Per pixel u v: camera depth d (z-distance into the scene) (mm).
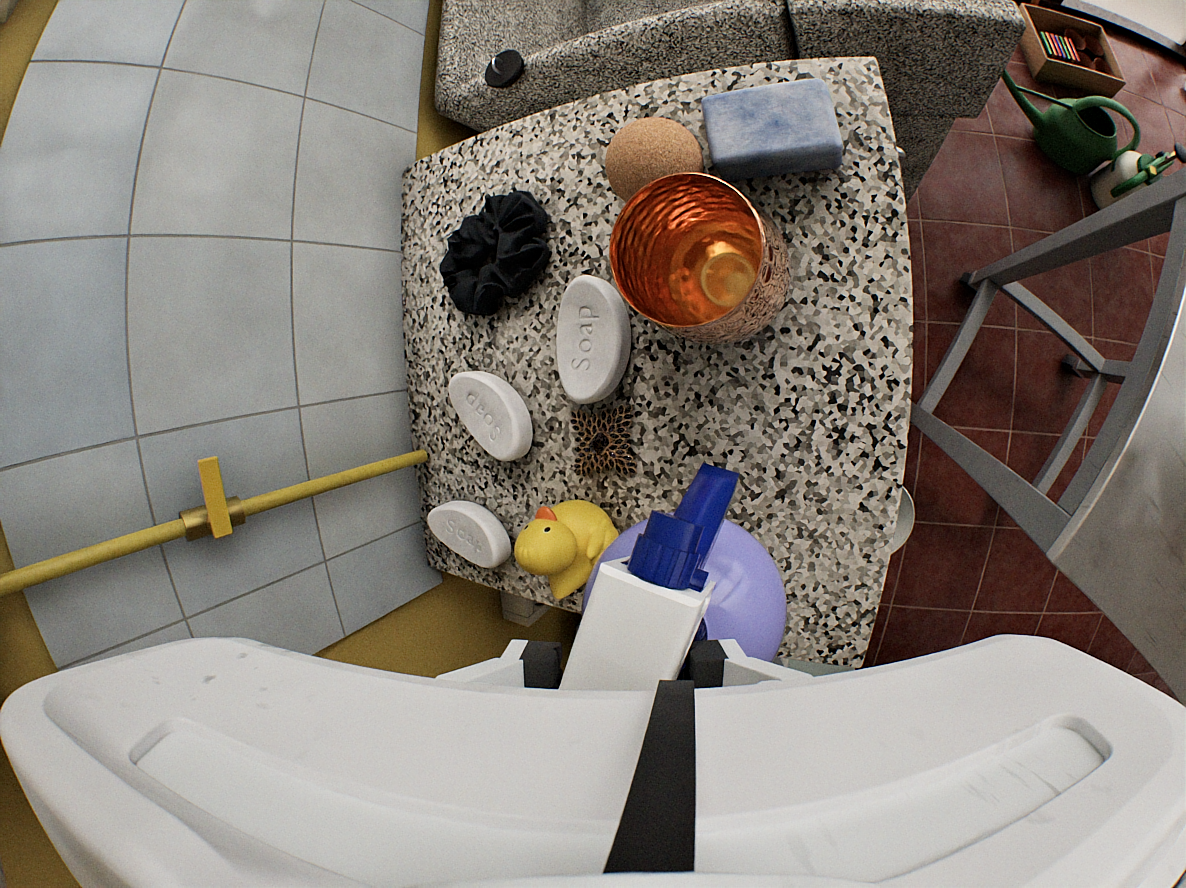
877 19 216
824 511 287
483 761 53
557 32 575
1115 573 171
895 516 262
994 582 861
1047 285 690
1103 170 464
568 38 604
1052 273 674
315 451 375
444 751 54
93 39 106
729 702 68
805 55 297
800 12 238
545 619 758
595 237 334
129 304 214
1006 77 483
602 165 319
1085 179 545
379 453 442
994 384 816
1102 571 178
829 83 225
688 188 221
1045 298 700
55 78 94
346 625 404
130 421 224
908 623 1001
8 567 128
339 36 310
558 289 358
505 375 399
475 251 368
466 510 423
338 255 376
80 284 175
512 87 385
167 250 233
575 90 399
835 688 66
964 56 216
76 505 184
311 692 65
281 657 76
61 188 140
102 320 196
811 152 218
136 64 153
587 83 385
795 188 257
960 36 193
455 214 397
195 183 239
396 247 435
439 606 534
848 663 290
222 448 295
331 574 391
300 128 309
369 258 407
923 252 853
